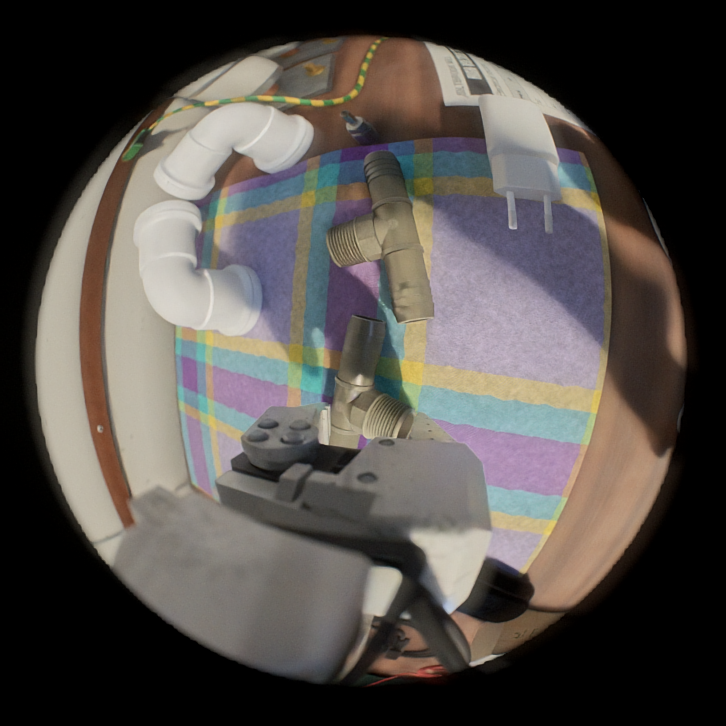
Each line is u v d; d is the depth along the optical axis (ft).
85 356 0.624
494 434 0.484
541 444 0.443
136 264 0.786
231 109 0.414
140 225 0.472
